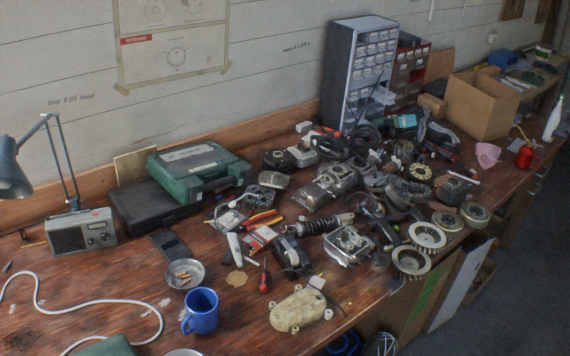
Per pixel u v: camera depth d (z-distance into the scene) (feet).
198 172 4.515
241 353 3.101
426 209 4.616
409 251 3.953
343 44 5.442
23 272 3.676
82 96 4.133
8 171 2.411
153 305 3.477
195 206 4.469
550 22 12.229
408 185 4.814
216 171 4.665
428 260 3.809
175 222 4.401
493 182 5.065
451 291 5.726
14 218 4.196
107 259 3.913
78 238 3.884
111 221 3.910
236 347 3.148
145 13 4.113
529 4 9.715
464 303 6.715
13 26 3.428
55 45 3.738
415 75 6.786
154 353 3.075
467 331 6.280
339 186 4.682
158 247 4.049
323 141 5.859
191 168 4.556
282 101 5.840
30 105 3.851
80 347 3.071
